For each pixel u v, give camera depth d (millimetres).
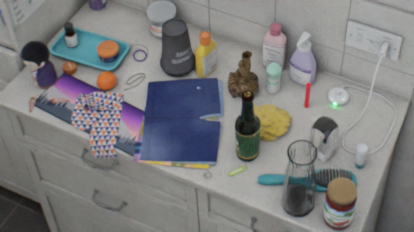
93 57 1977
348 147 1800
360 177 1736
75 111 1837
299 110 1880
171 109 1849
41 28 1971
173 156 1742
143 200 1952
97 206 2082
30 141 1985
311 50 1877
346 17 1818
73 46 1992
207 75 1946
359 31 1816
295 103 1896
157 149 1755
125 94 1891
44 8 1956
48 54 1837
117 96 1864
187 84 1914
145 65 1970
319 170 1731
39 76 1857
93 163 1863
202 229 1905
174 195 1861
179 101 1870
